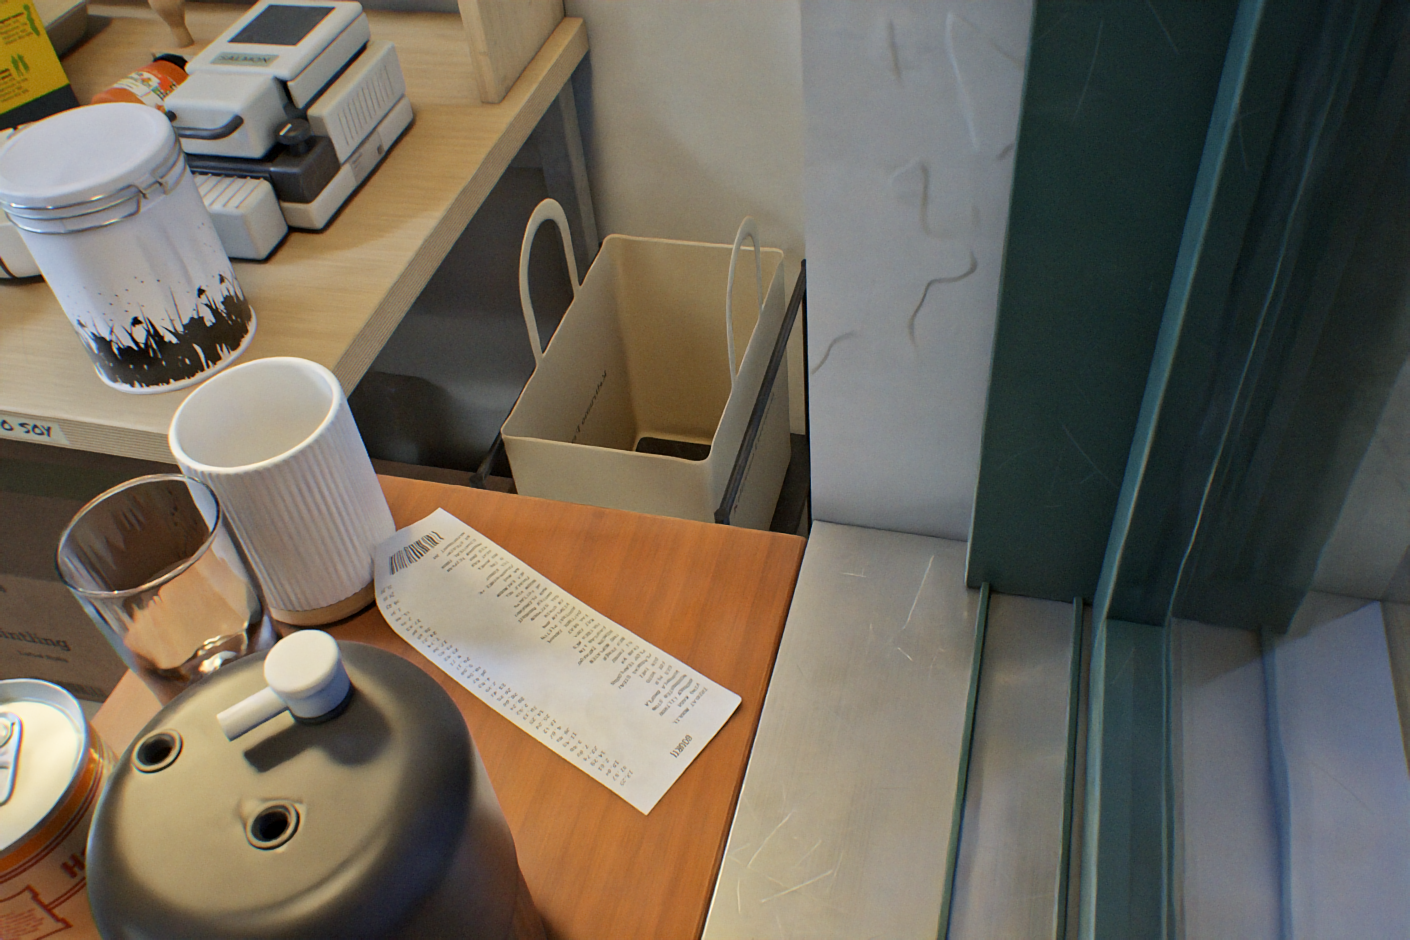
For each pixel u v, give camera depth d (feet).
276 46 2.919
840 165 1.413
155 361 2.498
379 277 2.791
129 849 1.030
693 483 2.945
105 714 1.760
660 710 1.680
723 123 3.852
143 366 2.502
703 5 3.587
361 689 1.129
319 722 1.103
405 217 2.967
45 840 1.243
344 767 1.070
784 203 4.004
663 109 3.875
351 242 2.907
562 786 1.610
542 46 3.579
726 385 3.922
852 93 1.344
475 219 4.415
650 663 1.739
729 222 4.118
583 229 4.103
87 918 1.335
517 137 3.328
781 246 4.131
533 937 1.326
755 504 3.567
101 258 2.315
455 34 3.690
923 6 1.253
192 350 2.520
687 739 1.643
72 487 4.391
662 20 3.657
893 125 1.358
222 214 2.771
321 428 1.636
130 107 2.429
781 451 3.879
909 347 1.577
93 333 2.453
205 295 2.493
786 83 3.693
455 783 1.076
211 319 2.524
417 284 2.882
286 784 1.062
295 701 1.077
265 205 2.822
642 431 4.187
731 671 1.719
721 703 1.678
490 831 1.146
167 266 2.392
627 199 4.166
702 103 3.821
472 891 1.104
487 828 1.135
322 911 0.981
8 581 4.123
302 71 2.872
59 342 2.715
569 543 1.923
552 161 3.932
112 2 4.102
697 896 1.484
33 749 1.312
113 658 4.341
